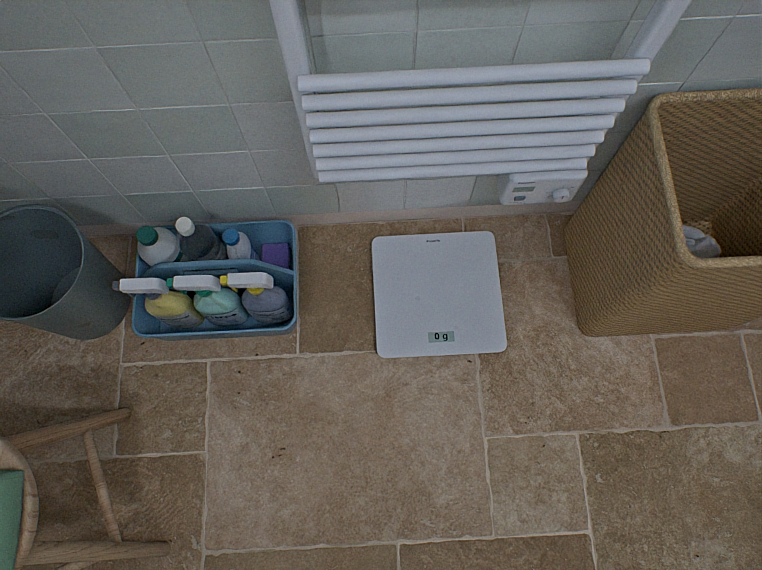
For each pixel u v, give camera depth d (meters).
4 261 1.280
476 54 0.901
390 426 1.358
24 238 1.292
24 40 0.825
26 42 0.829
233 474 1.330
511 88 0.840
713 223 1.469
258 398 1.379
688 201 1.383
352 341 1.416
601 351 1.404
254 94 0.966
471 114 0.884
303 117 0.901
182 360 1.407
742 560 1.270
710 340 1.408
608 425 1.354
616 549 1.278
